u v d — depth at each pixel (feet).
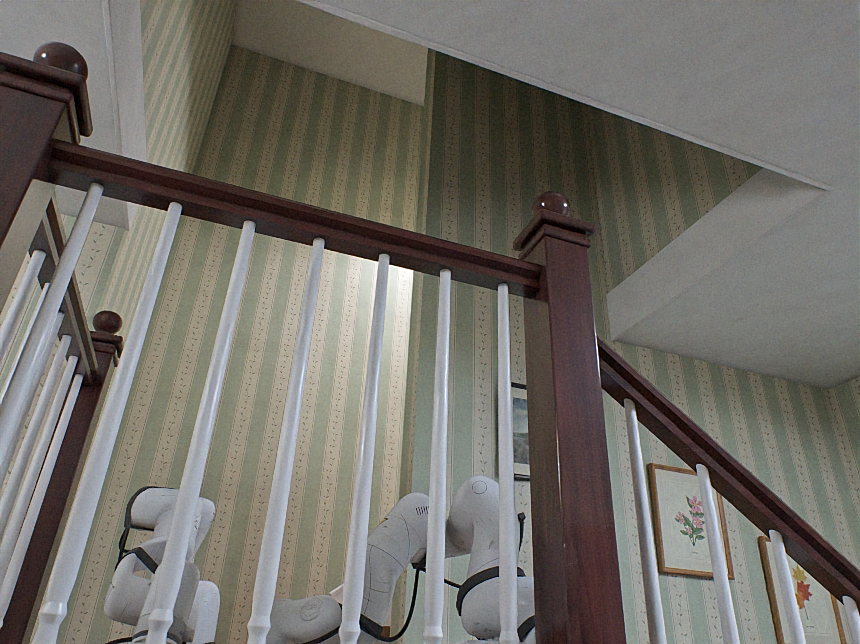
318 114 11.968
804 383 8.650
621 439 7.103
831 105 4.433
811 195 5.312
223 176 10.565
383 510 9.011
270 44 11.937
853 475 8.180
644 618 6.216
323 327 9.976
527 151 8.749
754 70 4.202
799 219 5.554
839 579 3.364
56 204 3.202
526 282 3.502
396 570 3.400
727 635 3.020
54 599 2.122
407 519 3.572
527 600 3.160
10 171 2.622
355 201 11.348
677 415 3.436
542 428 3.169
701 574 6.590
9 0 3.955
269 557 2.420
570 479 2.938
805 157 4.888
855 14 3.816
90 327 5.539
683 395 7.751
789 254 6.021
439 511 2.752
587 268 3.610
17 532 4.002
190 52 7.576
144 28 5.123
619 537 6.525
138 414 8.391
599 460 3.045
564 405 3.117
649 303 7.136
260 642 2.289
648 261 7.318
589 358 3.312
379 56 12.083
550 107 9.393
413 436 6.221
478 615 3.230
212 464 8.448
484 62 4.213
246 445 8.723
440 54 9.013
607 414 7.190
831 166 4.962
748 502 3.396
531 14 3.907
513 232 7.946
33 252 3.401
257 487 8.526
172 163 8.051
